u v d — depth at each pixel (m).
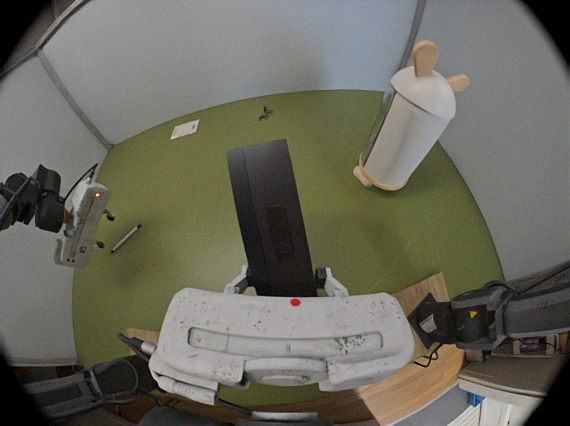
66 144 0.324
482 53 0.180
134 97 0.450
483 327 0.125
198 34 0.349
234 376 0.079
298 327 0.115
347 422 0.643
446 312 0.197
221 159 0.479
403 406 0.635
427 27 0.302
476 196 0.388
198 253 0.365
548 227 0.129
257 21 0.358
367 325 0.113
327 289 0.174
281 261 0.159
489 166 0.315
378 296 0.137
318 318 0.122
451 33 0.234
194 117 0.591
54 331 0.164
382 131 0.282
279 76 0.559
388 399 0.692
